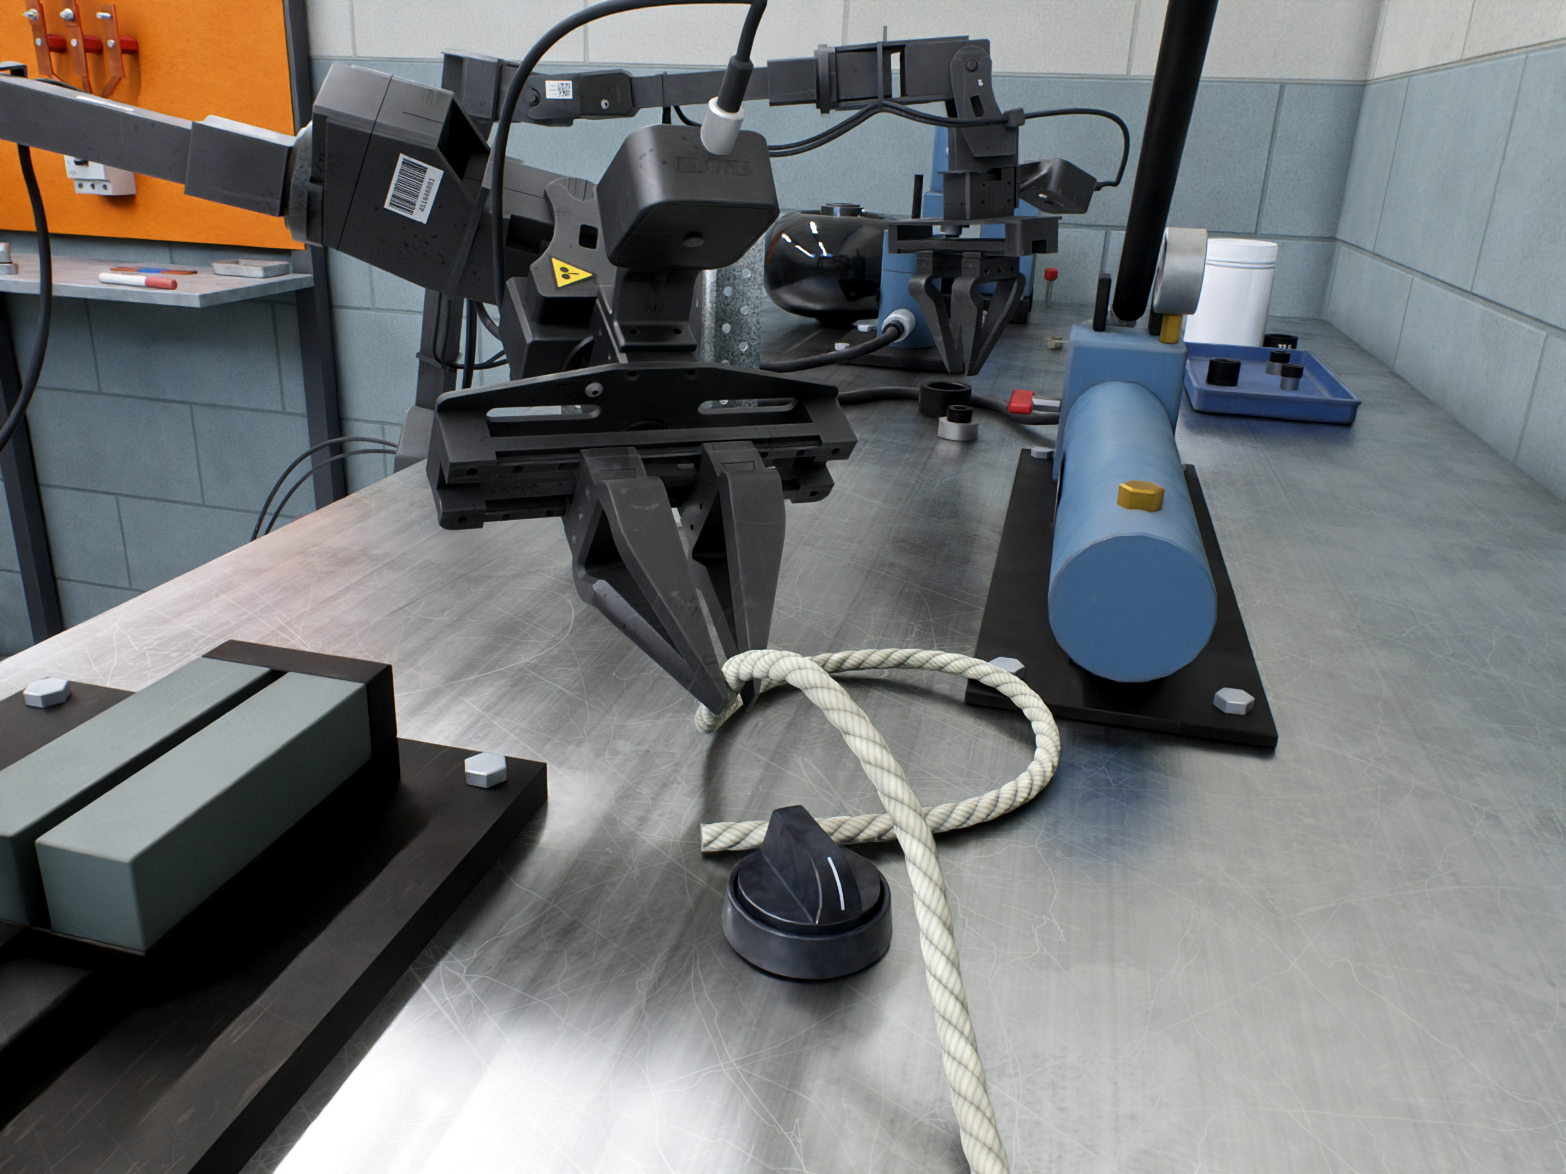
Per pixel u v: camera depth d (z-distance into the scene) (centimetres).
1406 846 39.9
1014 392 81.8
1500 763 45.5
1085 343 74.8
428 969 32.4
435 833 36.1
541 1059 29.4
